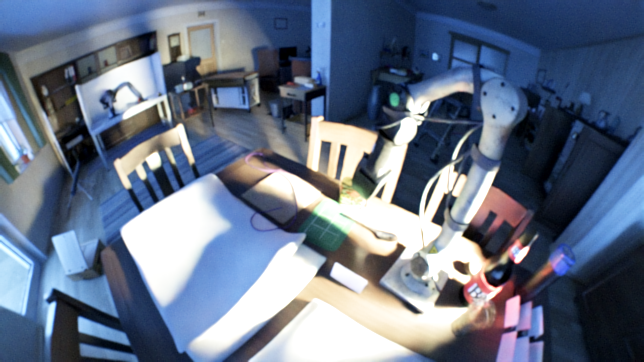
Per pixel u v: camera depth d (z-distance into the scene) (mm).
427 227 622
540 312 251
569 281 741
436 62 4811
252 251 516
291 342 332
